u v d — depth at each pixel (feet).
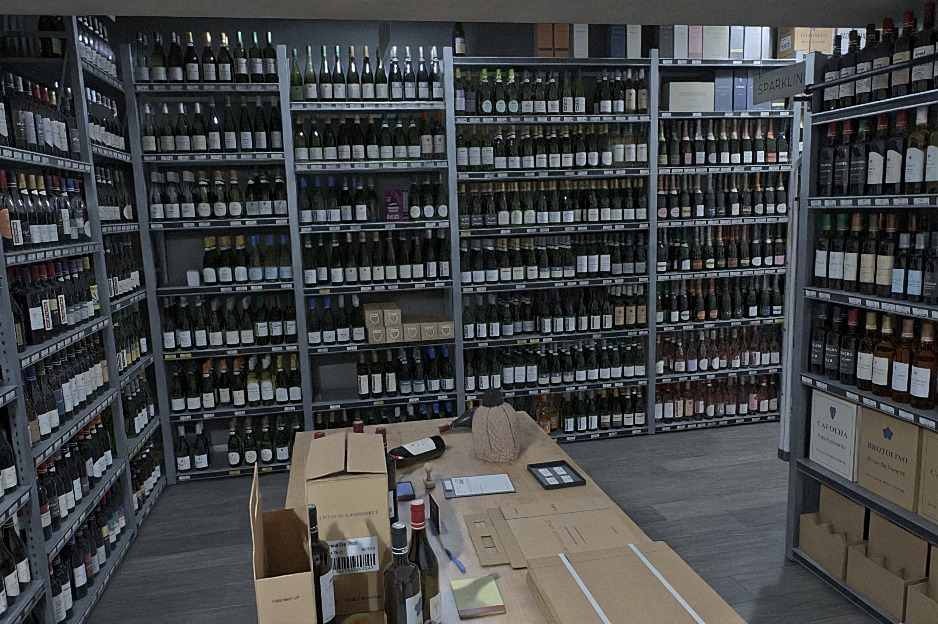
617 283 15.424
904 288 8.136
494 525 6.427
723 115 15.349
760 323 16.325
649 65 14.847
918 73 7.709
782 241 16.479
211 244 14.023
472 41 15.332
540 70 14.526
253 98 14.481
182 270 14.843
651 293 15.650
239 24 14.340
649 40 16.133
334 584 5.063
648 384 15.980
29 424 8.426
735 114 15.402
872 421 8.778
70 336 9.512
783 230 16.659
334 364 15.803
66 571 9.111
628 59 14.705
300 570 4.611
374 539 5.061
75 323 10.109
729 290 16.564
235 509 12.885
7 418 8.078
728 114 15.362
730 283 16.566
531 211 14.859
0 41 10.928
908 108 7.772
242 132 13.469
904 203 7.901
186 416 14.002
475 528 6.381
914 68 7.755
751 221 15.872
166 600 9.904
